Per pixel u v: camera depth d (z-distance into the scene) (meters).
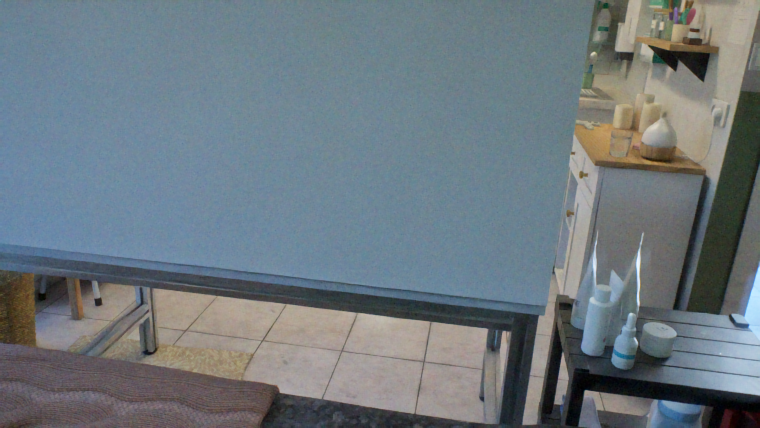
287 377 2.282
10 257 1.388
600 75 3.627
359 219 1.210
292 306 2.796
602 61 3.600
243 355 2.385
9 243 1.356
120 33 1.161
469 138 1.124
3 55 1.212
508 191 1.145
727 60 2.071
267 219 1.241
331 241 1.235
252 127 1.182
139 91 1.193
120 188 1.269
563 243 2.987
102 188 1.275
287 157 1.191
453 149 1.136
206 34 1.136
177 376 1.184
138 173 1.251
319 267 1.258
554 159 1.113
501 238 1.178
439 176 1.156
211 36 1.136
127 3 1.140
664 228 2.179
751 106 1.952
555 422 1.401
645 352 1.164
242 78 1.153
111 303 2.737
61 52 1.191
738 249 2.104
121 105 1.208
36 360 1.210
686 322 1.292
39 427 1.036
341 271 1.253
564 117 1.086
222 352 2.397
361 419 1.117
